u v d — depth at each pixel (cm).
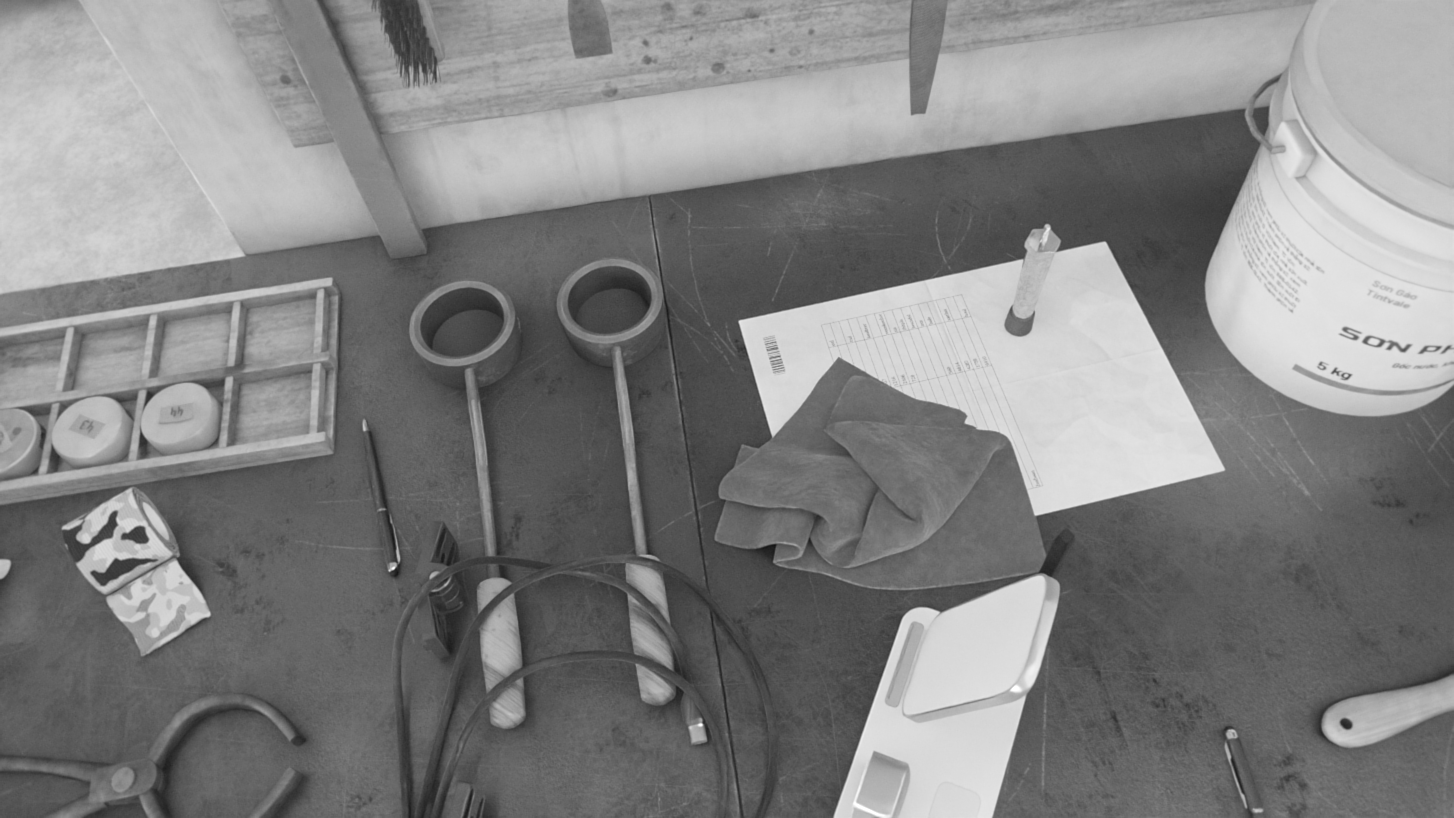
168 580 74.6
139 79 75.7
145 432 80.1
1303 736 67.4
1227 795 65.9
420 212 90.8
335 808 68.2
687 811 67.1
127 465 79.4
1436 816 64.6
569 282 83.5
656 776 68.3
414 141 84.3
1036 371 81.9
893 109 88.9
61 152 215.4
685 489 78.4
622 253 89.6
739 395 82.1
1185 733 67.9
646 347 83.3
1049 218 89.2
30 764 69.4
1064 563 74.1
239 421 82.5
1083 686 69.8
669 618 72.0
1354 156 62.3
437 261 90.2
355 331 87.0
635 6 74.7
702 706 68.5
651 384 83.0
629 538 76.6
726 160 91.0
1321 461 76.9
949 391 81.4
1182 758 67.2
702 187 92.8
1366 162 61.7
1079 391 80.8
